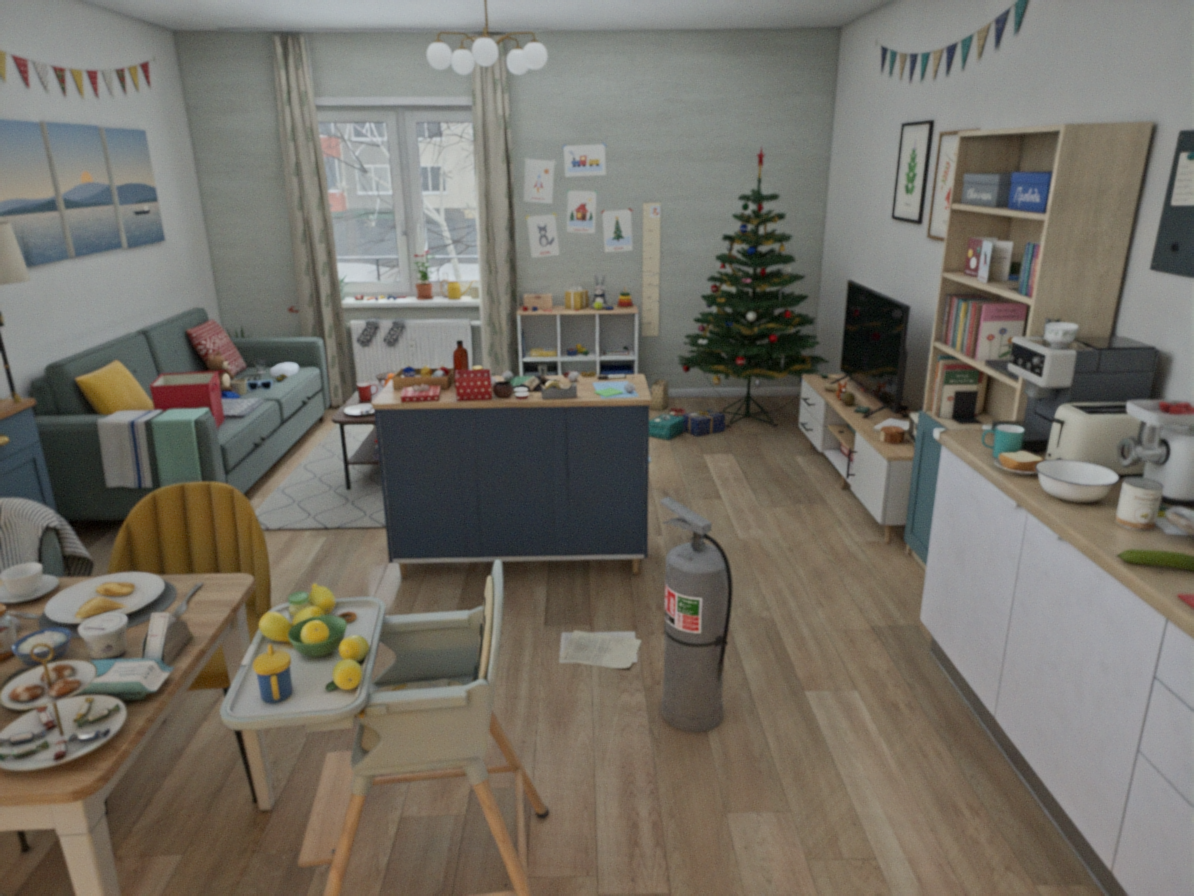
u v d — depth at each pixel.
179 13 5.254
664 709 2.919
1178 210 2.665
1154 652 1.944
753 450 5.581
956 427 3.639
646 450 3.703
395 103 6.095
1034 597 2.440
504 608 3.656
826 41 6.024
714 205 6.365
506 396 3.670
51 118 4.557
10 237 3.689
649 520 4.524
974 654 2.817
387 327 6.520
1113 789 2.106
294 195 6.116
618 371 6.470
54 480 4.246
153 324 5.237
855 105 5.705
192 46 5.962
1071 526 2.238
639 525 3.823
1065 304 2.946
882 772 2.674
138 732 1.723
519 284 6.526
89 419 4.199
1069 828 2.399
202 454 4.222
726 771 2.680
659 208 6.357
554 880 2.289
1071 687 2.270
